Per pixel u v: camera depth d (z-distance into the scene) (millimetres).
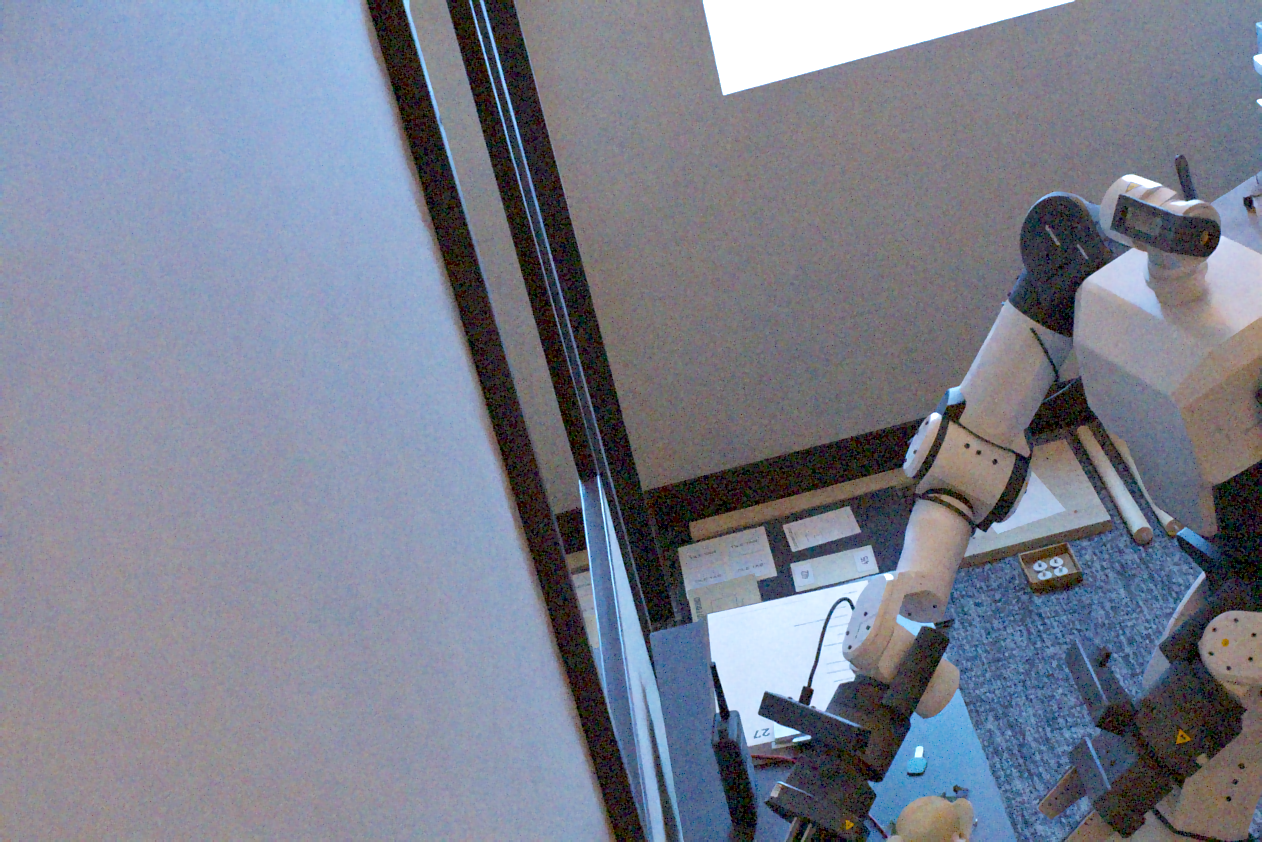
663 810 2371
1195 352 1916
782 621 2541
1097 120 3937
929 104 3893
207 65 752
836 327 4098
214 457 618
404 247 1210
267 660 623
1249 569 2114
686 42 3796
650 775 2289
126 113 612
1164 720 1861
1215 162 3998
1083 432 4154
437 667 951
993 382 2225
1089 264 2128
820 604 2552
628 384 4119
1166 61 3892
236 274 714
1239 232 2034
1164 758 1861
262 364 721
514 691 1223
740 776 2199
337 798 674
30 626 424
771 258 4016
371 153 1162
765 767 2312
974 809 2167
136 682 487
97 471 496
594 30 3770
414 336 1157
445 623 1010
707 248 3994
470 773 973
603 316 4044
